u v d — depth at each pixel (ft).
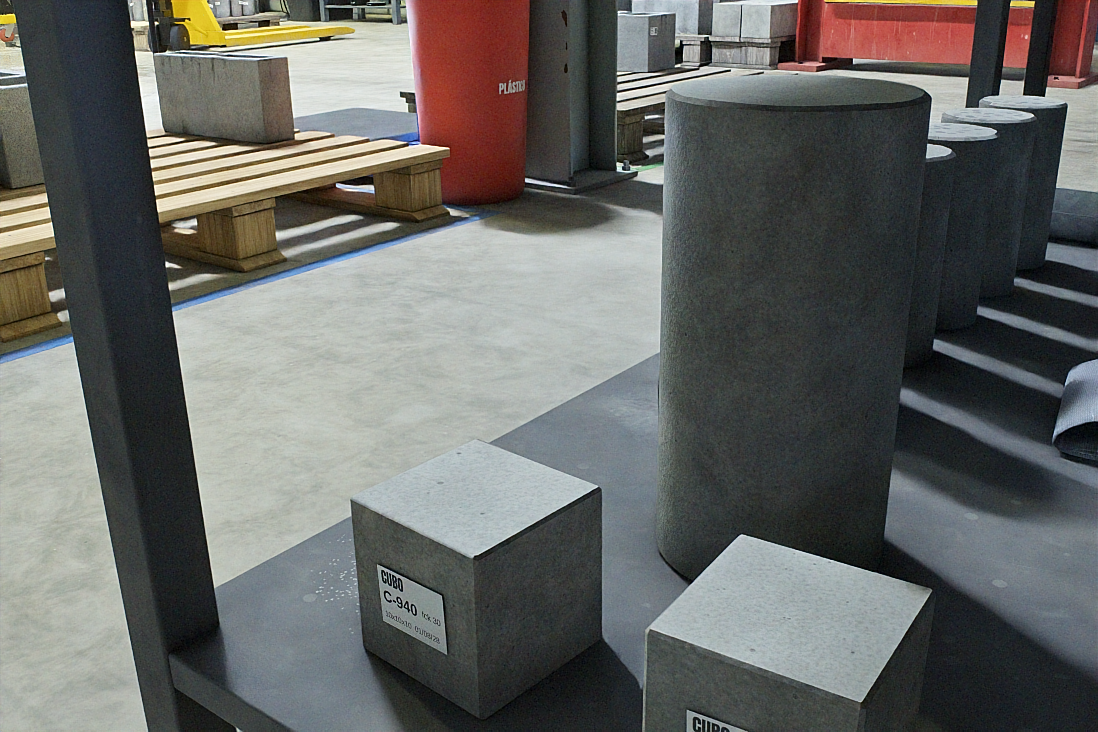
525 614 1.869
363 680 1.967
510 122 8.094
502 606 1.815
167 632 2.038
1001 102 4.178
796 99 1.892
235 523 3.714
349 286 6.306
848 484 2.093
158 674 2.089
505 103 8.005
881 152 1.860
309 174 7.021
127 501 1.948
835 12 16.217
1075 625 2.082
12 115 6.659
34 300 5.641
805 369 1.982
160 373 1.906
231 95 8.202
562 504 1.896
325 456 4.196
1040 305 3.913
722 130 1.887
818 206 1.871
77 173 1.715
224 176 7.016
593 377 4.916
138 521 1.945
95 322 1.823
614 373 4.958
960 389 3.193
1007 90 14.116
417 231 7.501
